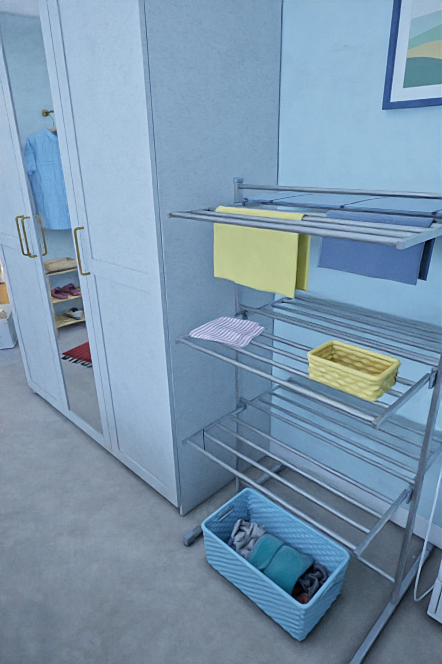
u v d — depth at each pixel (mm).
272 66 1499
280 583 1388
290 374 1939
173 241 1392
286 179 1655
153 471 1853
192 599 1474
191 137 1334
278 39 1486
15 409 2613
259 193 1624
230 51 1353
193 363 1612
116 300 1648
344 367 981
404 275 964
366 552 1632
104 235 1571
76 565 1606
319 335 1762
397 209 1084
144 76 1172
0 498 1930
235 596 1481
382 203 1183
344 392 1026
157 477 1843
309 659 1289
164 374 1545
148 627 1388
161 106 1231
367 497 1820
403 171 1345
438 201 1205
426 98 1227
